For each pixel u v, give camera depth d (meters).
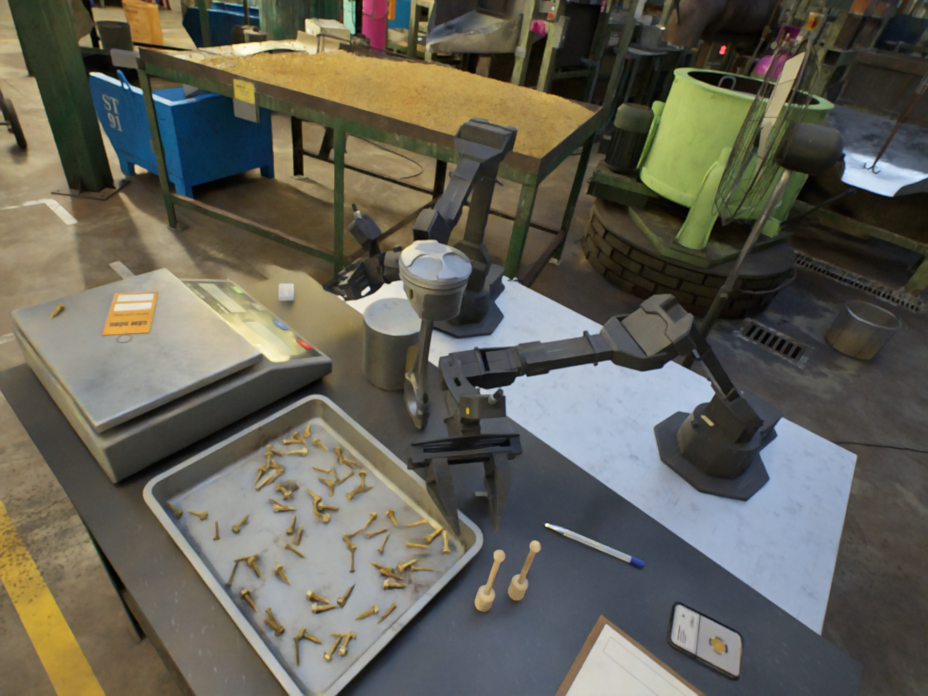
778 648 0.648
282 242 2.615
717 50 3.256
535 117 2.253
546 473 0.816
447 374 0.710
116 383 0.691
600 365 1.212
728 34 3.292
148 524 0.662
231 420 0.785
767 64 4.087
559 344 0.770
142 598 0.593
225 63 2.443
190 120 2.957
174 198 2.780
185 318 0.817
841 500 0.984
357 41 2.953
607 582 0.686
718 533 0.886
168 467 0.731
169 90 3.597
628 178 3.148
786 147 1.524
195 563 0.592
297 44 3.145
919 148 3.458
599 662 0.602
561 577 0.683
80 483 0.694
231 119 3.172
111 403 0.664
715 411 0.987
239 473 0.737
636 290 3.001
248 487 0.722
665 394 1.161
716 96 2.573
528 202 1.973
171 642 0.562
